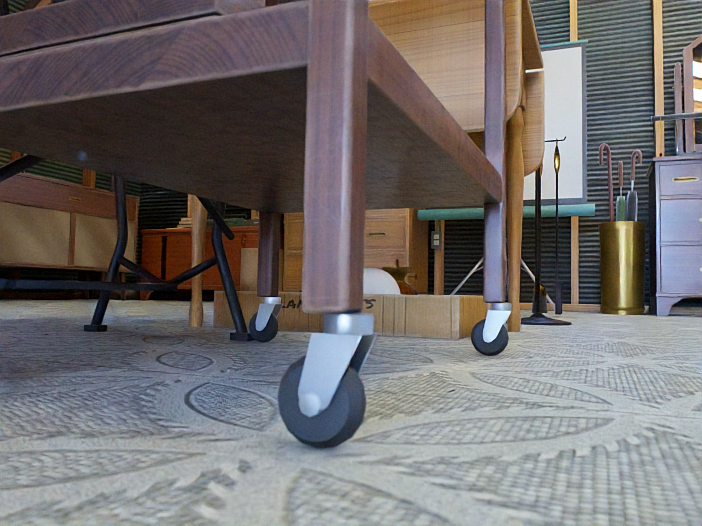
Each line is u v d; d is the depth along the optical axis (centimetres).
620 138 368.2
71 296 433.8
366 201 96.3
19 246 329.5
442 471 33.1
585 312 348.7
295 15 38.8
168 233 426.2
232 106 47.4
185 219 443.5
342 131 36.6
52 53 47.3
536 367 81.3
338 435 36.2
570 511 27.2
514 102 117.3
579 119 332.1
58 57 47.0
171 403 51.1
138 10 49.8
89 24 51.9
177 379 64.5
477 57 120.6
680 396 59.3
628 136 366.1
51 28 53.6
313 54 37.6
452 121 63.6
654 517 26.6
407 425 44.5
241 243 401.8
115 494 28.3
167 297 483.7
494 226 94.8
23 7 401.9
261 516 26.0
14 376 63.8
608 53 373.4
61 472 31.4
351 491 29.5
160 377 65.7
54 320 166.9
